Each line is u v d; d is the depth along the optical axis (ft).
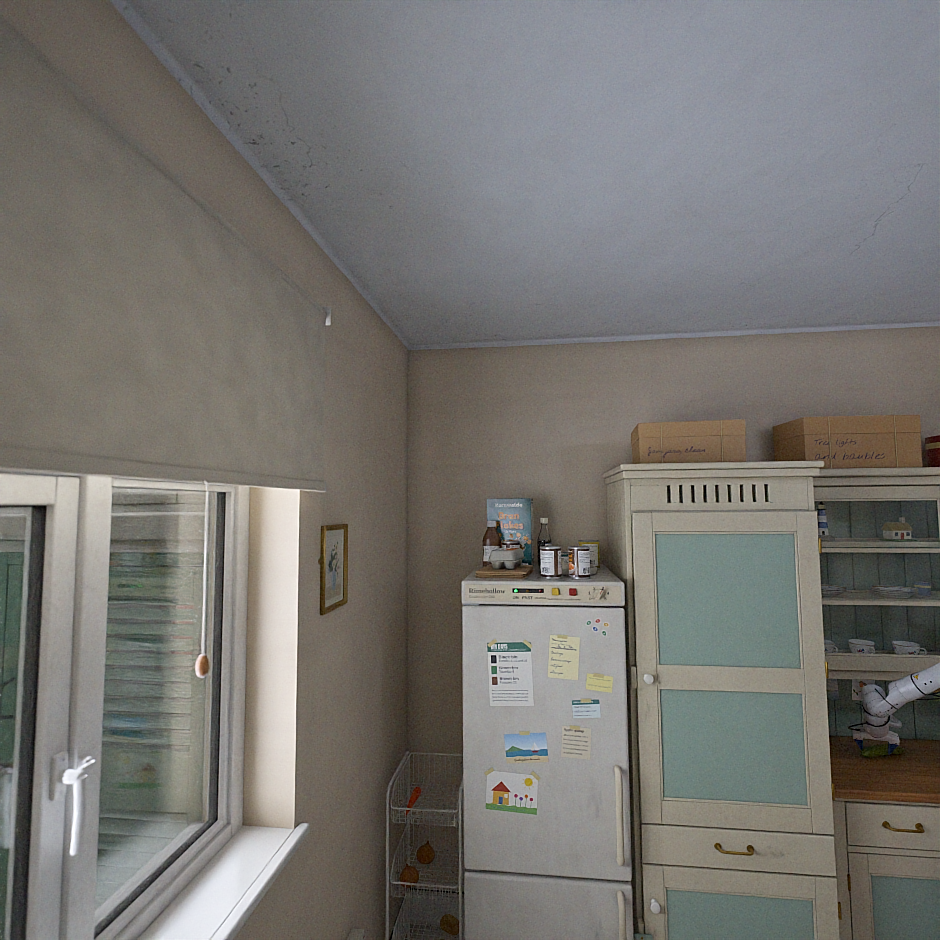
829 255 5.654
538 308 7.111
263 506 4.742
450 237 5.216
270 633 4.653
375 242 5.304
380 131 3.737
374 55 3.107
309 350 4.546
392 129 3.718
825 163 4.124
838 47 3.076
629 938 5.789
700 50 3.090
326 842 5.165
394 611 7.670
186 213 2.976
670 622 6.144
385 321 7.447
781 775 5.890
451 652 8.285
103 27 2.647
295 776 4.547
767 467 6.039
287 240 4.566
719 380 8.078
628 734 6.380
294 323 4.275
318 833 4.987
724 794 5.948
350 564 5.939
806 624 5.942
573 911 5.877
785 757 5.898
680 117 3.623
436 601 8.369
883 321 7.719
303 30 2.941
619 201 4.620
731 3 2.801
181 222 2.933
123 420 2.501
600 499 8.171
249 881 3.869
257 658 4.651
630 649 6.221
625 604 6.443
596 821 5.913
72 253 2.241
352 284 6.154
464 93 3.398
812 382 7.913
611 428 8.225
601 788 5.931
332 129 3.713
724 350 8.100
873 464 6.832
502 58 3.135
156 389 2.720
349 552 5.914
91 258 2.336
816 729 5.856
